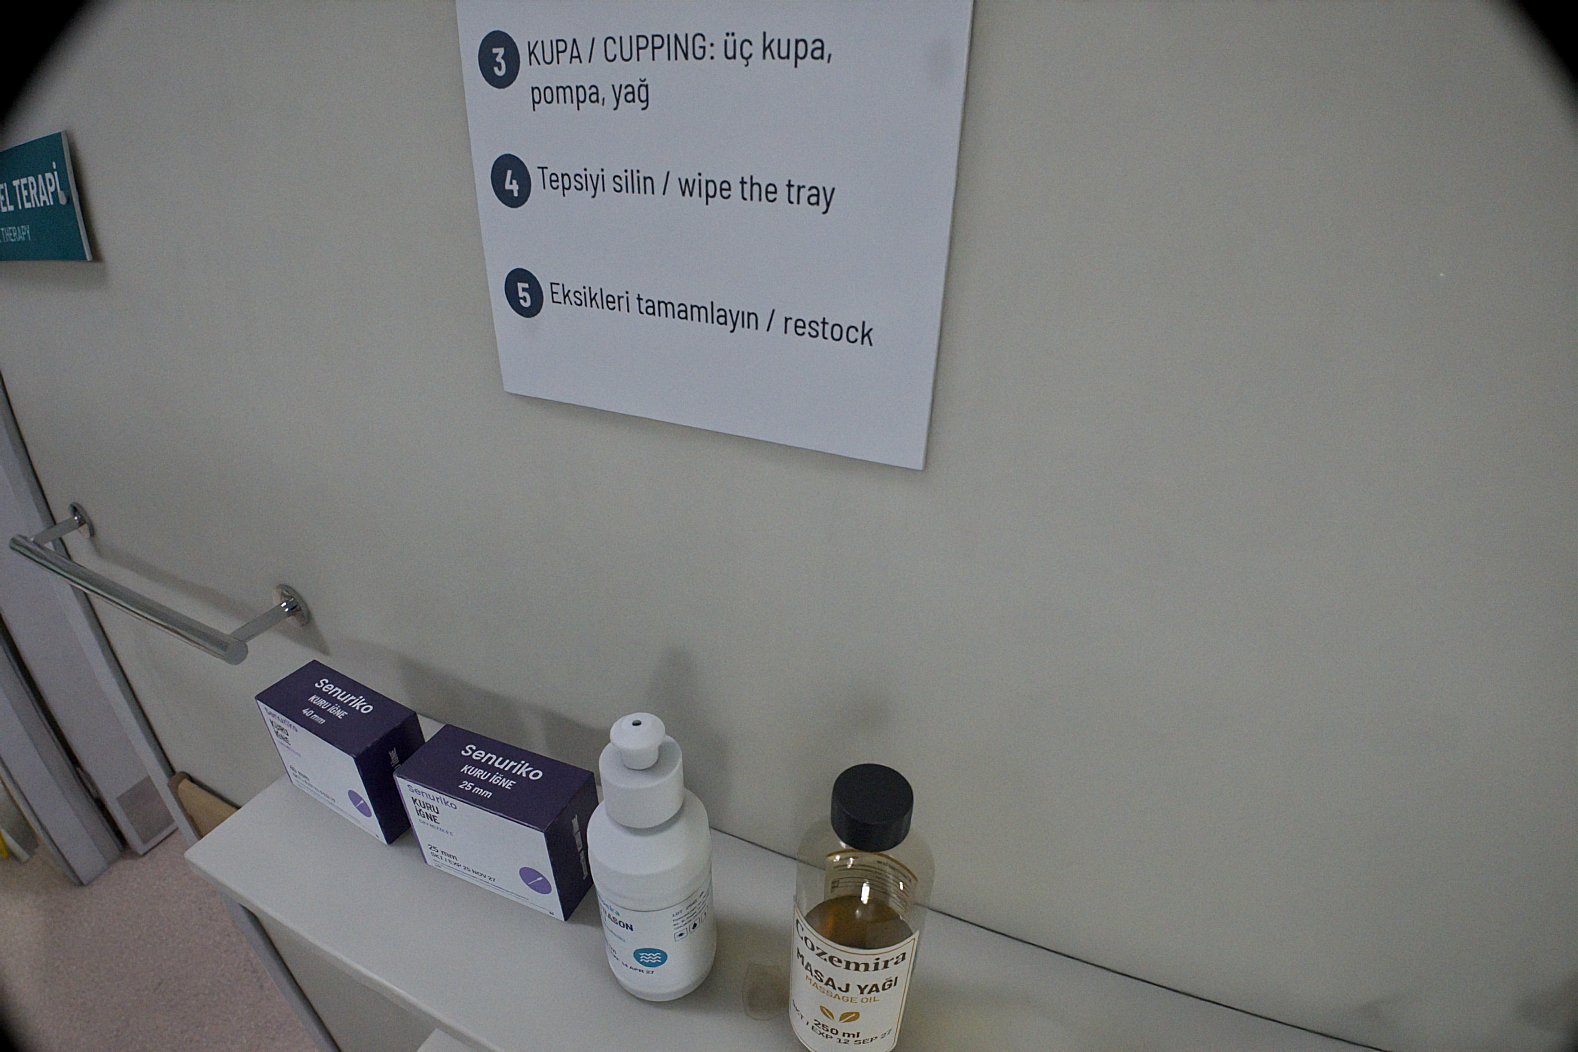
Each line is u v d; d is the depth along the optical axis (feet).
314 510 1.643
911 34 0.790
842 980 1.020
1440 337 0.732
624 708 1.527
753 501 1.171
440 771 1.363
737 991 1.292
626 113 0.953
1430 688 0.897
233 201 1.314
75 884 5.702
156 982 5.099
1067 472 0.962
